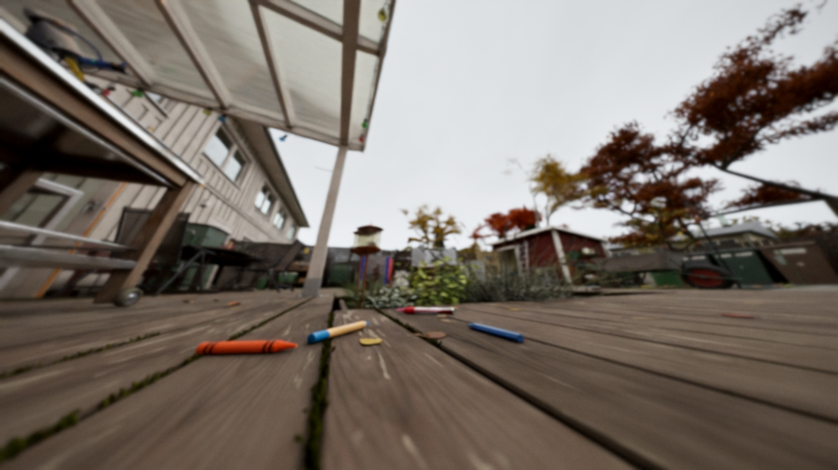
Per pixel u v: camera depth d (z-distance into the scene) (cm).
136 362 20.0
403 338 28.0
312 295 151.0
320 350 23.0
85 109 61.6
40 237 93.9
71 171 90.3
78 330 35.7
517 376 16.0
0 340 29.2
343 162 207.2
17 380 16.3
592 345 23.9
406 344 25.2
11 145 79.4
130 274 83.2
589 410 11.6
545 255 681.2
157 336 30.7
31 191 99.0
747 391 13.5
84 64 89.3
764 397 12.7
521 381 15.2
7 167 80.4
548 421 10.8
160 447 9.2
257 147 600.8
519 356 20.4
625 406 11.9
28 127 70.7
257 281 550.6
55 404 12.8
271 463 8.3
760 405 11.9
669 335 27.9
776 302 70.6
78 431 10.3
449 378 15.8
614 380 15.2
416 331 31.7
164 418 11.3
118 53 144.8
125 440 9.7
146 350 23.8
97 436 10.0
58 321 46.0
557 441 9.4
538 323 37.7
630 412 11.4
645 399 12.6
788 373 16.0
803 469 7.8
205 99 182.4
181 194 101.0
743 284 436.7
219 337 29.7
